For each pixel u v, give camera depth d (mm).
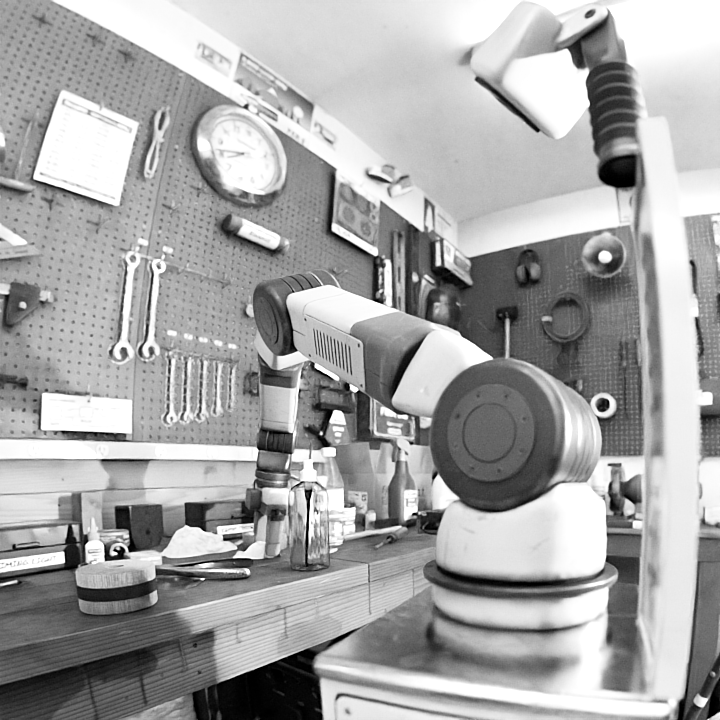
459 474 331
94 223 826
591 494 356
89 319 865
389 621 320
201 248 1110
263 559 812
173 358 1061
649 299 238
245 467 1320
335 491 964
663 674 189
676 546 185
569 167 1894
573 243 2110
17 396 738
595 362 2105
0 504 719
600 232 2035
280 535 808
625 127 201
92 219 821
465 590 304
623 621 312
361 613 808
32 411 771
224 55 1037
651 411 255
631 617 320
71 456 842
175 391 1097
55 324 793
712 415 1804
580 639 280
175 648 491
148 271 981
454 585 310
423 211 2152
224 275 1189
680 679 187
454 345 348
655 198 177
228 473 1266
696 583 1901
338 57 1197
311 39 1097
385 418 1783
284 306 472
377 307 443
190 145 1008
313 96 1384
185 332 1105
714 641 1424
